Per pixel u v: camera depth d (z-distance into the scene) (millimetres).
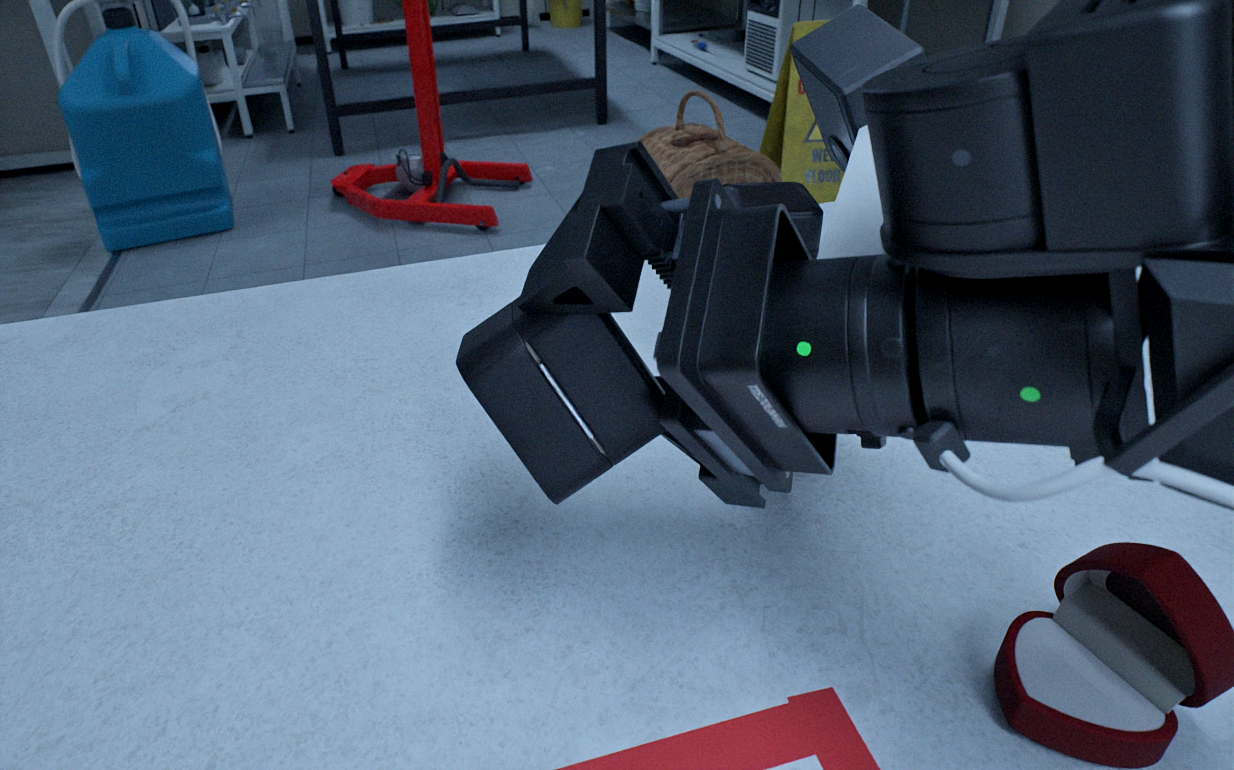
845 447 395
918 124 184
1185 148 155
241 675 298
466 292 567
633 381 264
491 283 577
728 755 261
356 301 563
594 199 234
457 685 289
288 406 453
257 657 305
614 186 232
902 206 198
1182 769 254
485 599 324
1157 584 245
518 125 3644
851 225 258
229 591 334
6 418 457
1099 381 183
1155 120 155
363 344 510
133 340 530
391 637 309
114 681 299
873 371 212
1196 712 270
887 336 210
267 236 2630
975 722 268
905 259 202
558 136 3457
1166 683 255
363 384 469
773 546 340
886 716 271
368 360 492
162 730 281
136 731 281
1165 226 161
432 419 435
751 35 3554
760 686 283
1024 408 194
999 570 323
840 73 278
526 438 265
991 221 182
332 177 3132
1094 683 261
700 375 220
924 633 299
